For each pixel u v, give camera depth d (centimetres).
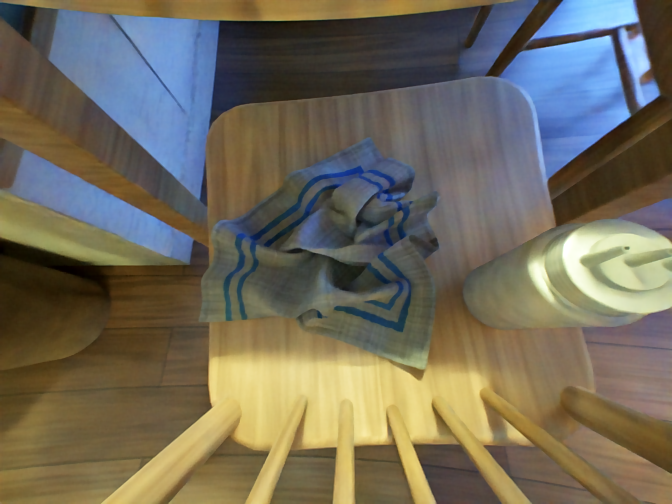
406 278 34.5
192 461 24.3
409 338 32.8
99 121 37.8
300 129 41.8
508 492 19.2
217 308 35.1
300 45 103.4
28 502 72.8
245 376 33.5
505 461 68.9
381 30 102.9
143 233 68.2
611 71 92.9
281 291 33.6
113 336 80.8
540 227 36.1
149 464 22.4
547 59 95.6
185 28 88.8
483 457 22.2
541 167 38.2
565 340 32.8
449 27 101.3
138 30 69.7
